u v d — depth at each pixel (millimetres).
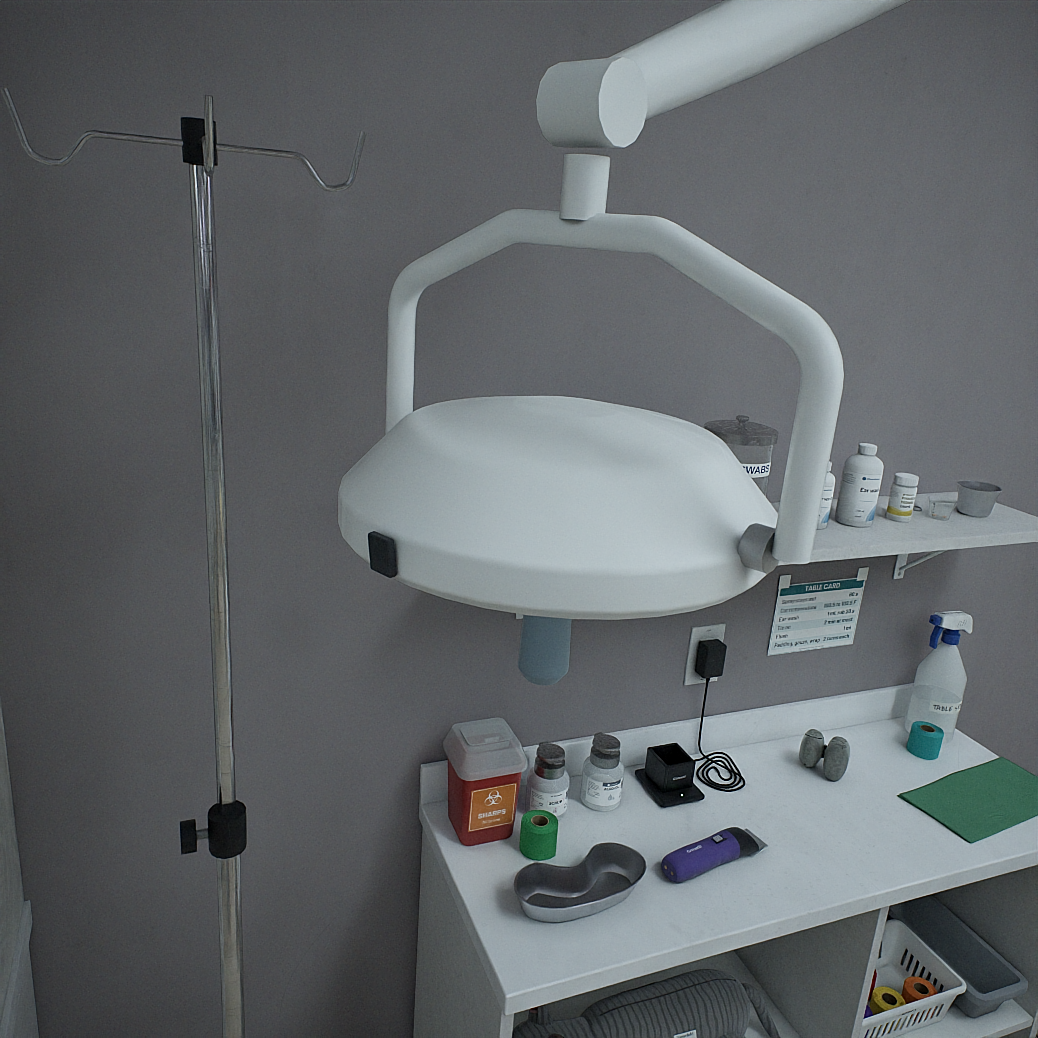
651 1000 1417
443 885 1329
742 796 1501
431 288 1173
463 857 1307
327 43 1037
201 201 754
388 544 408
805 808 1482
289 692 1281
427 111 1102
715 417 1412
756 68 514
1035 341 1626
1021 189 1500
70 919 1264
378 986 1518
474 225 1169
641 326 1310
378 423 1204
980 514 1505
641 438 450
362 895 1445
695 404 1390
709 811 1455
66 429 1061
